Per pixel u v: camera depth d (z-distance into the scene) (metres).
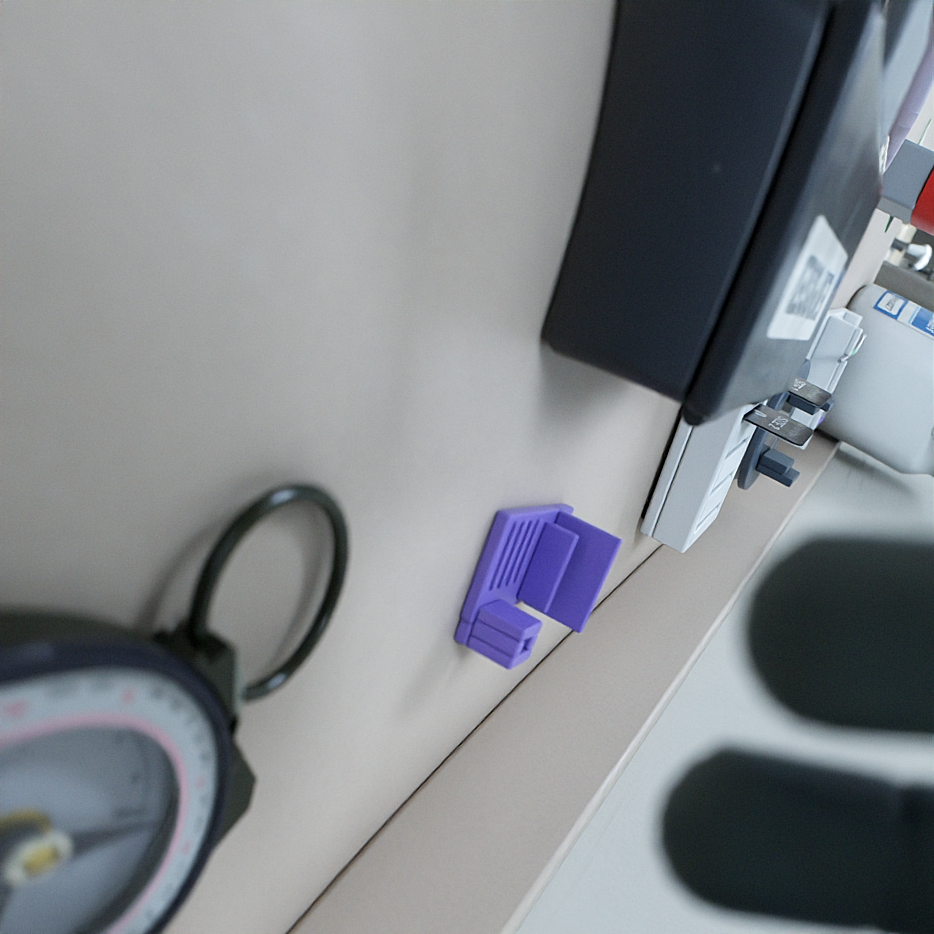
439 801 0.200
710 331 0.109
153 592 0.070
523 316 0.111
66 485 0.054
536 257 0.102
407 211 0.072
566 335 0.117
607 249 0.105
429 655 0.161
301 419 0.078
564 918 0.205
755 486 0.447
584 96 0.089
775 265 0.097
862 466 0.638
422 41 0.064
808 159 0.086
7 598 0.055
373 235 0.070
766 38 0.082
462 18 0.068
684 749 0.271
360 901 0.170
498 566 0.160
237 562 0.082
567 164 0.094
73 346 0.050
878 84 0.093
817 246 0.112
